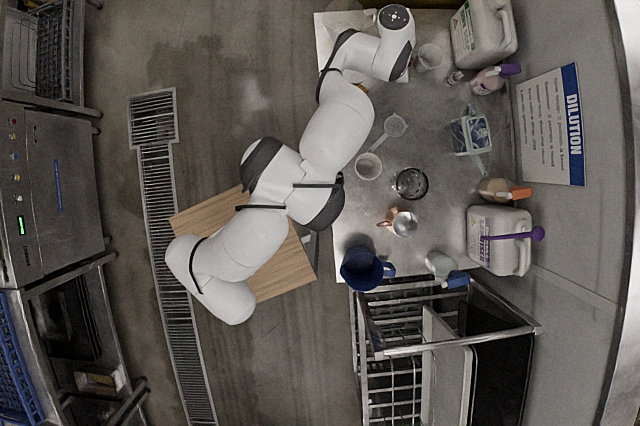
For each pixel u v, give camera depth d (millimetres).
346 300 2084
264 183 639
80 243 1676
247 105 1956
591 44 616
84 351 1834
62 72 1615
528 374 961
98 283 1854
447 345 841
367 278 1120
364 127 652
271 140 650
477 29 876
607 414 612
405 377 2037
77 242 1651
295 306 2093
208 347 2137
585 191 723
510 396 1074
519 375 1034
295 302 2090
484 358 1222
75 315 1806
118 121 1972
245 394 2176
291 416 2192
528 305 1020
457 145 1078
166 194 2143
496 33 854
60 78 1697
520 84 950
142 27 1899
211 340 2130
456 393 1076
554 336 867
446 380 1170
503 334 838
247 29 1901
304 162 643
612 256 637
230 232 655
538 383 935
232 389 2173
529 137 947
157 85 1944
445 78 1098
